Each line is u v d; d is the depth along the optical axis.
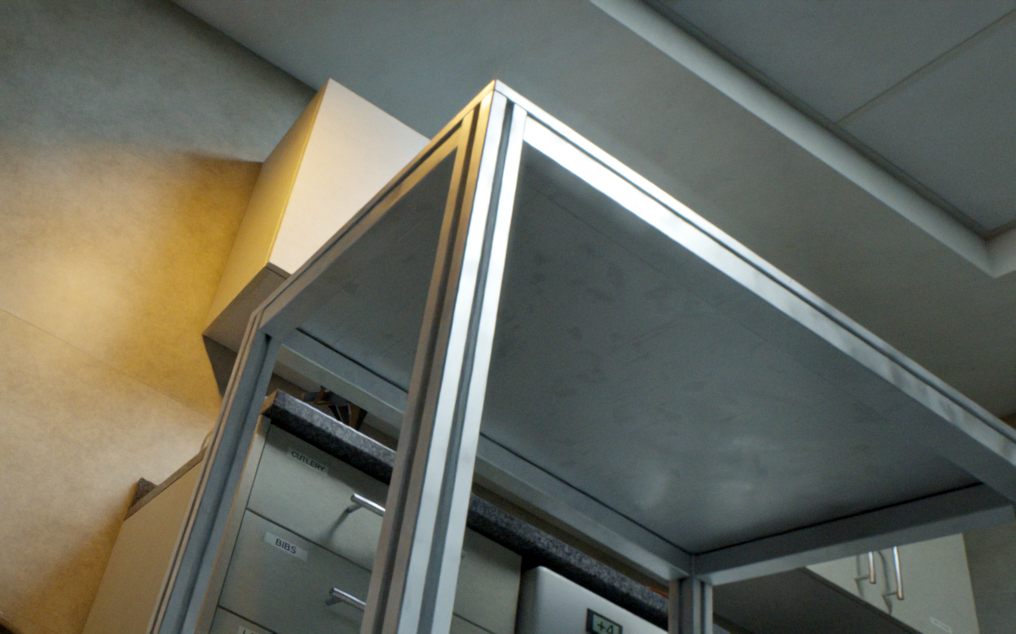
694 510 1.209
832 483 1.075
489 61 2.296
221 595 1.152
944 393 0.909
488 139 0.760
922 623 2.112
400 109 2.499
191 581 0.969
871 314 2.553
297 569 1.210
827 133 2.295
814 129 2.276
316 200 1.888
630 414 1.091
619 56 2.176
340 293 1.080
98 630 1.561
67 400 1.847
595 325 0.988
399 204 0.889
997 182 2.276
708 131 2.260
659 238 0.823
